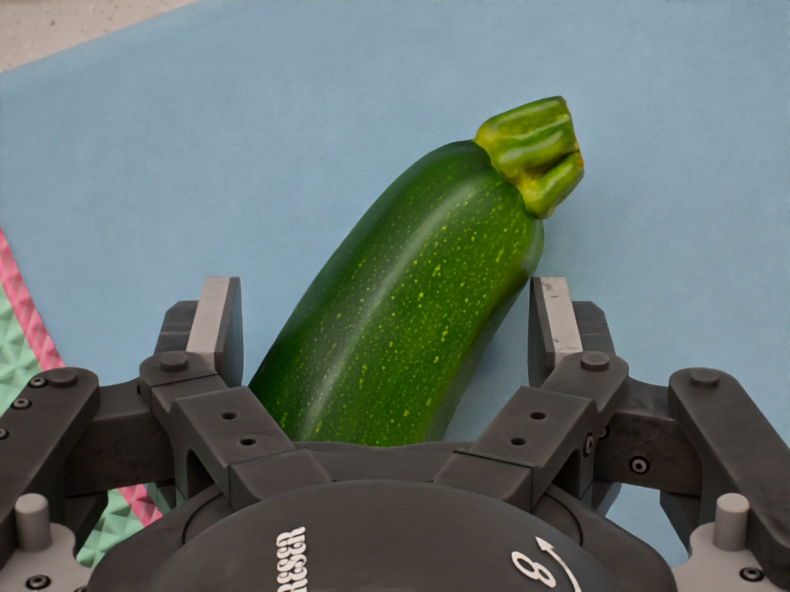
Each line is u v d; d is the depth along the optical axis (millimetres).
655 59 353
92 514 283
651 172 351
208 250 352
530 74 353
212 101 355
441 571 187
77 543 276
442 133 353
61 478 266
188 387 281
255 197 353
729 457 260
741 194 351
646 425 284
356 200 352
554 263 350
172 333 312
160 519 246
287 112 354
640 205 351
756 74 352
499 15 354
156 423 285
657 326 349
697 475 284
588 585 200
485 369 349
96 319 352
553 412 263
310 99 354
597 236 351
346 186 353
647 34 353
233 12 356
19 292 351
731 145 351
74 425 271
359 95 354
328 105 354
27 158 355
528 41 354
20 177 354
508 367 349
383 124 353
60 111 355
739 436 266
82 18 433
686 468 284
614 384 283
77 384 281
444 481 238
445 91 354
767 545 242
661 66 353
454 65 354
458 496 203
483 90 353
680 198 351
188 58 355
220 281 324
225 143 354
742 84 352
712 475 264
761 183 351
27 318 351
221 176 353
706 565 246
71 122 355
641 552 237
